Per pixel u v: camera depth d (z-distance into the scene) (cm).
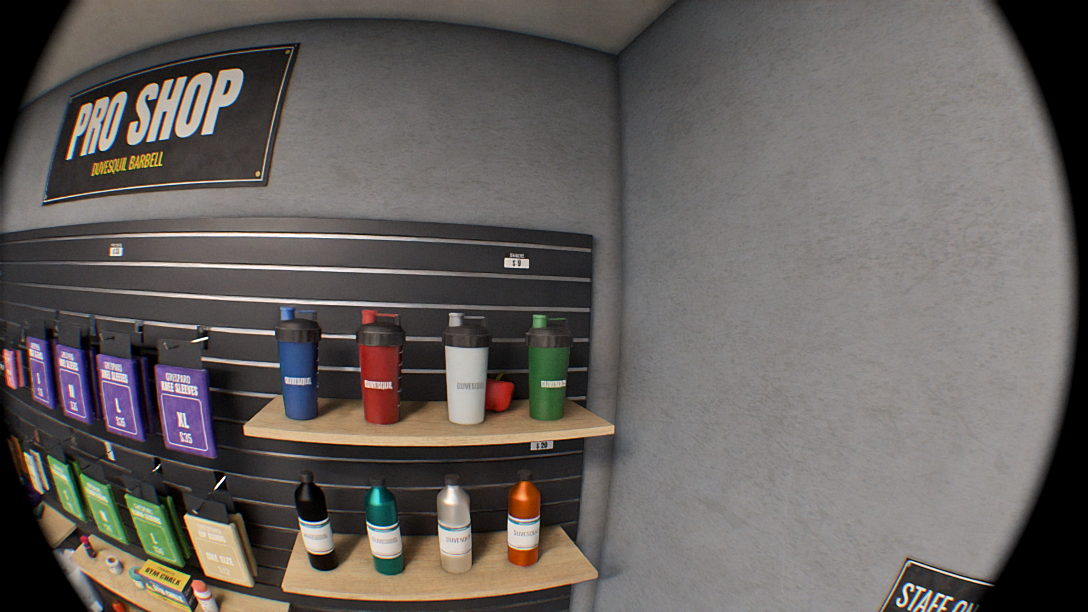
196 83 74.3
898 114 34.5
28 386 43.1
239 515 70.5
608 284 111.3
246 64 79.5
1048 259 12.3
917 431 31.9
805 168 53.7
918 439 31.4
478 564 82.1
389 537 73.1
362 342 72.1
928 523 25.1
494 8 91.9
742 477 63.6
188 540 69.2
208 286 77.4
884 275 40.2
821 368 50.6
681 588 72.5
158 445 69.4
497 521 99.1
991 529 13.5
